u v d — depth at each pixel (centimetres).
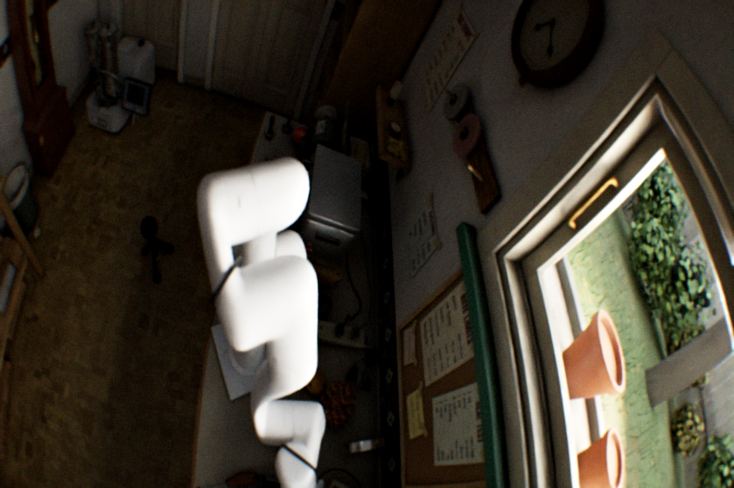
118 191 155.2
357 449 75.3
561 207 47.0
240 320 32.7
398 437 81.0
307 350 41.7
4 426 48.2
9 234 86.6
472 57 78.5
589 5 35.4
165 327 144.5
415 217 96.7
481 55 74.3
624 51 32.0
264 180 37.5
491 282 58.3
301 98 248.0
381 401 95.0
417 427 71.8
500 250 59.3
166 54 204.3
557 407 43.5
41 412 76.2
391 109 117.6
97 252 133.5
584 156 40.2
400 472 76.0
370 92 136.6
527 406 45.0
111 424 105.2
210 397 73.5
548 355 48.1
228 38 200.7
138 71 167.9
